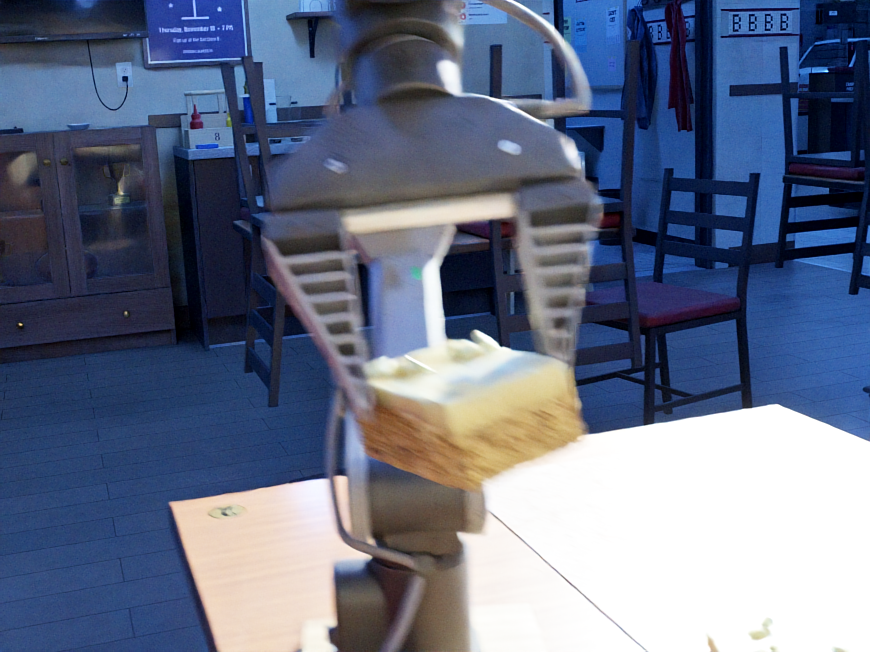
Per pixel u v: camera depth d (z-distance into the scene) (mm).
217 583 874
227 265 4957
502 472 412
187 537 969
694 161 6861
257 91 2516
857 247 3641
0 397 4372
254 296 2979
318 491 1067
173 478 3343
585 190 477
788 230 4182
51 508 3138
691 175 6912
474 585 850
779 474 1046
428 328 742
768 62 6341
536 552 904
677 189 3534
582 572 859
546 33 552
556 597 823
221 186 4881
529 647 723
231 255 4955
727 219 3353
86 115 5162
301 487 1080
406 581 655
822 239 7412
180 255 5433
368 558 684
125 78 5141
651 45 7118
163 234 5032
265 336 2773
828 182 3828
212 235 4909
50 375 4692
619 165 7770
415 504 646
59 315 4946
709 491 1013
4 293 4849
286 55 5419
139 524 2990
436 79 498
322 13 5221
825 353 4437
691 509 973
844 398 3819
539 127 493
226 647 771
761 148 6436
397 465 449
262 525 989
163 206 5361
